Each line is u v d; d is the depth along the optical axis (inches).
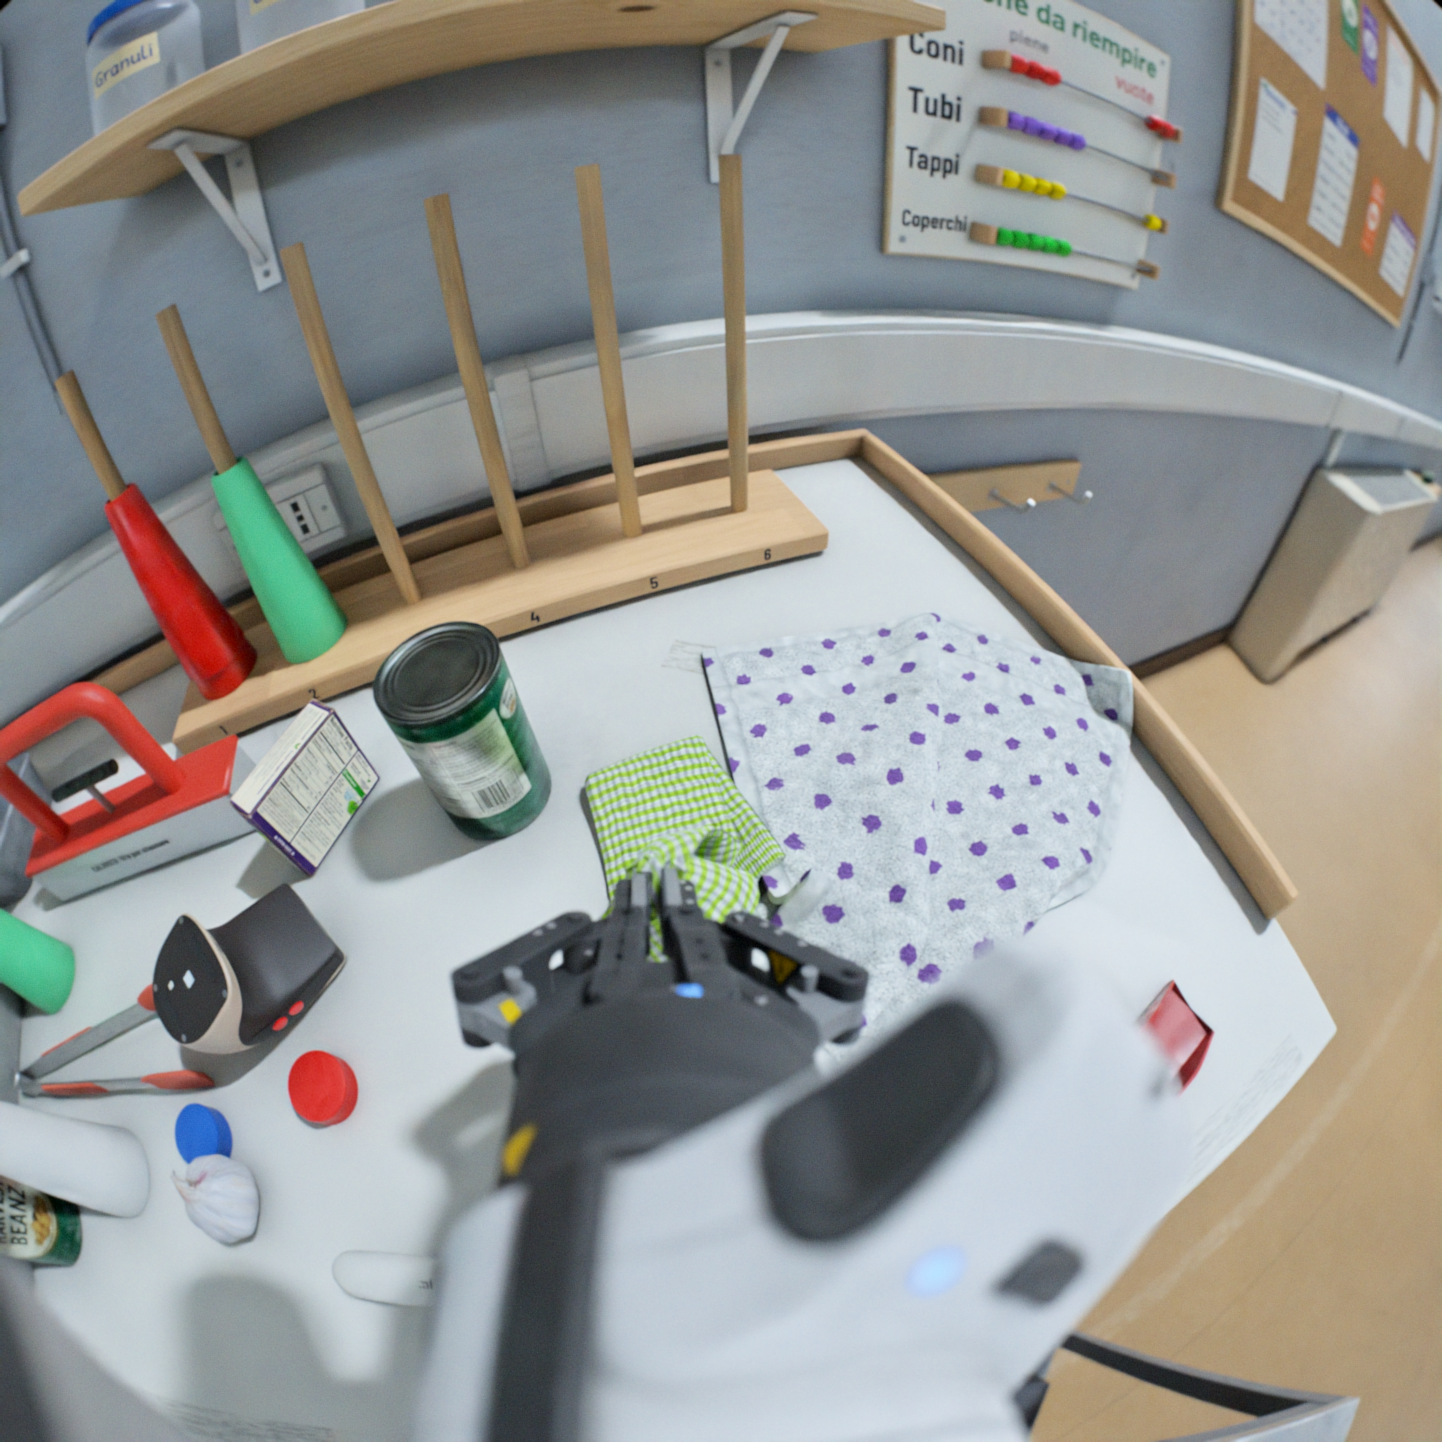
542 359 19.17
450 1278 2.39
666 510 20.68
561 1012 6.08
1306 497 46.76
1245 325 27.60
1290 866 45.96
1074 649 16.83
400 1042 11.10
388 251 14.81
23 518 13.18
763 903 12.52
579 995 6.42
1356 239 20.48
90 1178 6.24
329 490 18.21
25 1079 7.99
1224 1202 28.50
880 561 20.21
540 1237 2.25
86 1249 5.98
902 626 17.63
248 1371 5.53
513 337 19.27
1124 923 12.10
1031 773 14.59
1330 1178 26.21
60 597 14.92
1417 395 40.92
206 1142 8.56
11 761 13.41
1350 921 40.89
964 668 16.85
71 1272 5.28
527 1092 4.25
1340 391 32.55
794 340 20.96
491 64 10.73
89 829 11.94
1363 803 49.17
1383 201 16.54
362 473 14.43
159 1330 5.37
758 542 19.27
